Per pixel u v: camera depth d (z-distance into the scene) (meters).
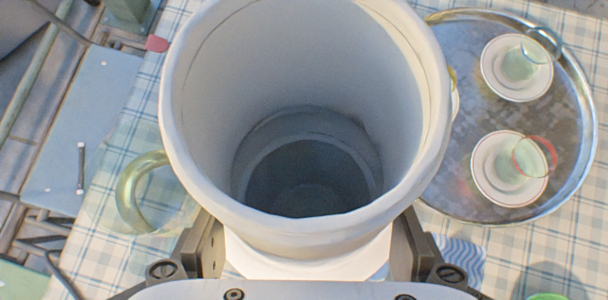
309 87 0.214
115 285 0.585
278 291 0.112
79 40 0.983
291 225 0.108
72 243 0.597
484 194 0.606
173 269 0.145
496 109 0.657
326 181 0.390
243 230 0.114
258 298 0.110
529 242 0.610
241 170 0.282
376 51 0.158
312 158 0.340
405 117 0.163
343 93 0.210
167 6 0.695
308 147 0.317
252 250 0.204
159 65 0.668
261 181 0.328
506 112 0.656
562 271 0.601
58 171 0.919
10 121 1.092
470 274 0.597
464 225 0.615
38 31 1.492
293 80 0.205
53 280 0.585
